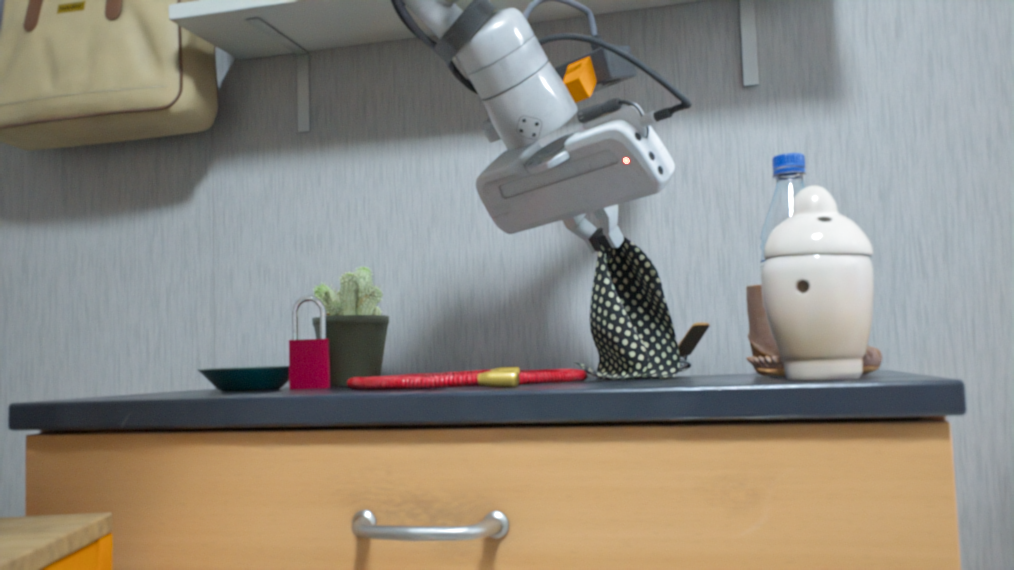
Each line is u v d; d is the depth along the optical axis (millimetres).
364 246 1113
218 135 1174
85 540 685
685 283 1013
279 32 1076
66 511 809
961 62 955
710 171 1014
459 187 1087
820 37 993
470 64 805
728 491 668
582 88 892
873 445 645
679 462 678
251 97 1166
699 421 967
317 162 1136
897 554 636
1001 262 933
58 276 1222
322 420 740
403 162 1107
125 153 1208
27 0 1138
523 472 707
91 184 1219
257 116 1162
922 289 951
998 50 947
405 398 723
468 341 1072
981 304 936
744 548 662
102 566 717
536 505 703
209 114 1121
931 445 635
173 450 786
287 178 1145
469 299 1075
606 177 824
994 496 921
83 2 1105
